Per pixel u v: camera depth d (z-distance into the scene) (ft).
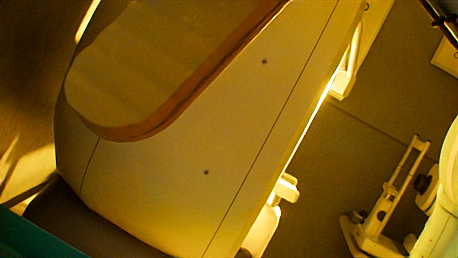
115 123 1.529
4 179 4.342
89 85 1.614
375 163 10.841
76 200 3.457
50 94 4.415
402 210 10.875
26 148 4.492
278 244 11.037
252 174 3.071
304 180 10.930
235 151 3.064
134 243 3.410
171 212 3.153
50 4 3.566
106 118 1.543
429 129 10.747
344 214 10.936
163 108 1.534
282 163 3.073
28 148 4.538
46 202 3.442
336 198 10.923
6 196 4.578
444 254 3.650
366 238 8.627
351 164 10.865
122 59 1.632
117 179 3.163
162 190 3.125
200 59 1.572
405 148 10.794
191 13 1.655
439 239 3.667
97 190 3.231
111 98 1.577
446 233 3.639
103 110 1.557
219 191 3.093
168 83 1.556
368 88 10.754
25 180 4.862
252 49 3.026
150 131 1.553
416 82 10.701
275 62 3.027
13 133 4.063
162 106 1.530
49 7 3.575
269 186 3.086
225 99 3.045
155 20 1.672
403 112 10.751
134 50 1.634
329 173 10.897
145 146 3.098
